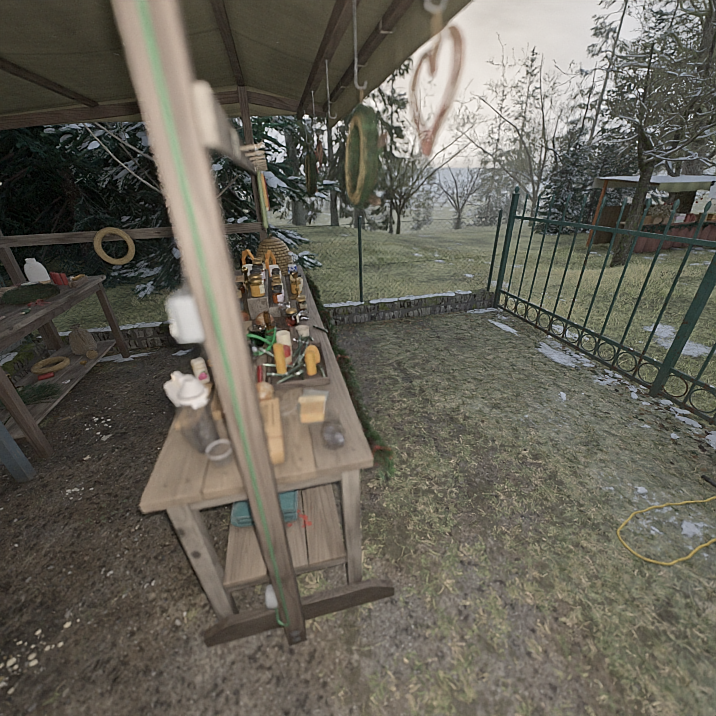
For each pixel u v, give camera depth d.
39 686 1.105
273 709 1.047
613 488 1.758
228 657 1.167
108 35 1.454
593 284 4.919
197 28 1.596
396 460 1.978
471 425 2.240
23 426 1.939
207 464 0.938
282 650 1.181
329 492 1.431
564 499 1.707
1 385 1.805
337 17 1.095
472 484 1.808
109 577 1.418
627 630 1.204
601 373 2.782
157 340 3.453
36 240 2.587
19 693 1.089
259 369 1.367
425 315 4.068
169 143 0.456
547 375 2.778
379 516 1.650
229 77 2.402
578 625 1.223
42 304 2.211
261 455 0.750
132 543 1.553
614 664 1.120
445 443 2.094
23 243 2.577
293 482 0.963
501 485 1.796
